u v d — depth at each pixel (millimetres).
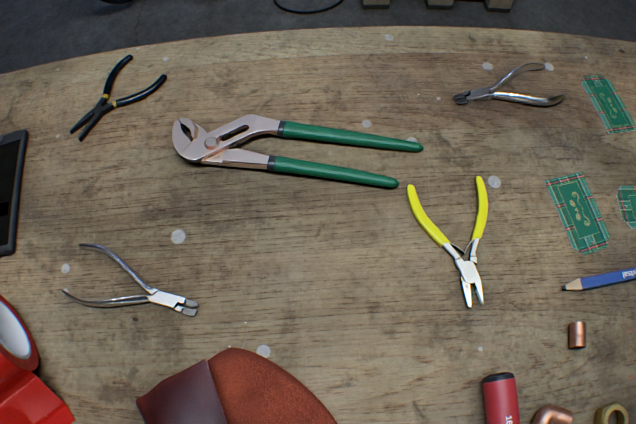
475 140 464
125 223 432
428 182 444
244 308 396
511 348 374
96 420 352
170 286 405
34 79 524
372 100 488
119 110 492
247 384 366
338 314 392
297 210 435
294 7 1685
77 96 505
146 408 345
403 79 500
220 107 488
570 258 407
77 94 507
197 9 1702
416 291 399
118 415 355
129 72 517
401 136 467
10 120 496
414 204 426
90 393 362
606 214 426
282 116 481
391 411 356
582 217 424
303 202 438
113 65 524
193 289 404
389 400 360
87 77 518
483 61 512
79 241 425
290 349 380
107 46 1639
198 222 431
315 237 423
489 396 337
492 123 474
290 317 392
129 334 386
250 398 361
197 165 458
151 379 369
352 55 516
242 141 456
